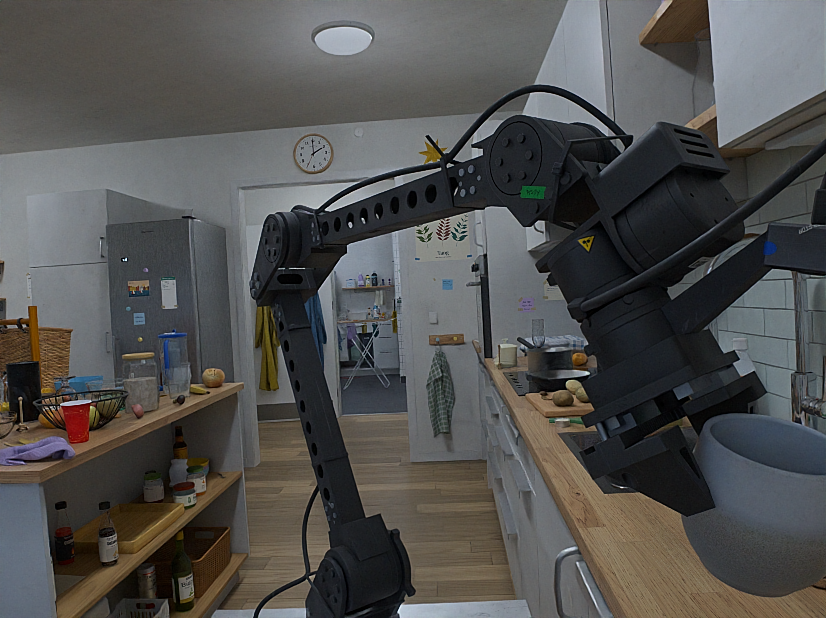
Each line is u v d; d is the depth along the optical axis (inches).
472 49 127.49
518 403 73.15
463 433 176.64
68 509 76.53
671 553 29.95
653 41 57.78
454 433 176.82
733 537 11.63
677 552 30.00
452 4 106.67
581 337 123.53
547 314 123.89
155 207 181.39
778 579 11.41
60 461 55.64
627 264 13.66
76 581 64.40
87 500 80.78
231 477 102.66
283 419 247.51
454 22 114.03
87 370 159.39
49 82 129.77
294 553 116.53
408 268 176.66
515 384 86.80
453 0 105.18
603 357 14.20
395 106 163.81
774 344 54.69
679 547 30.56
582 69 67.64
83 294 158.99
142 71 128.02
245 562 113.30
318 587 26.18
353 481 27.34
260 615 33.94
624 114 58.81
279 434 224.46
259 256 29.45
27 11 98.01
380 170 176.10
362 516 26.74
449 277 175.92
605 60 58.88
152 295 155.49
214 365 165.76
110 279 156.18
